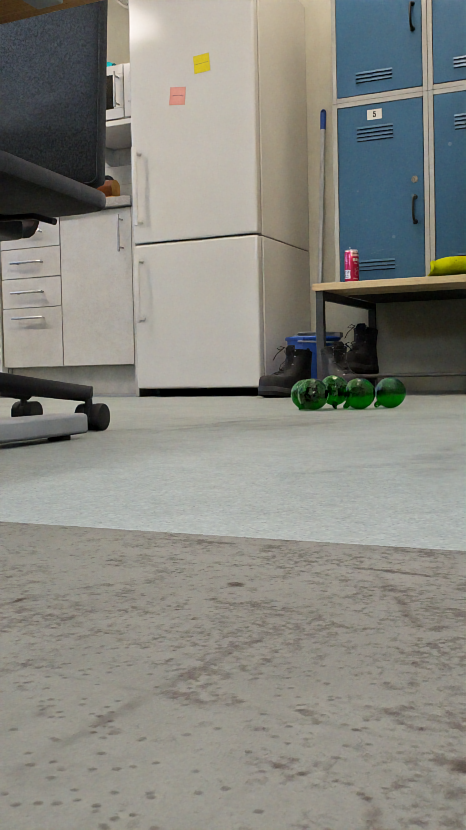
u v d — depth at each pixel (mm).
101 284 4081
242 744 233
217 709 258
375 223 3610
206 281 3778
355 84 3611
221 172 3721
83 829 191
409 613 356
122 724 248
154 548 501
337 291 3471
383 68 3559
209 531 551
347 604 372
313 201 4238
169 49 3790
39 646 322
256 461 980
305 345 3712
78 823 193
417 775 213
